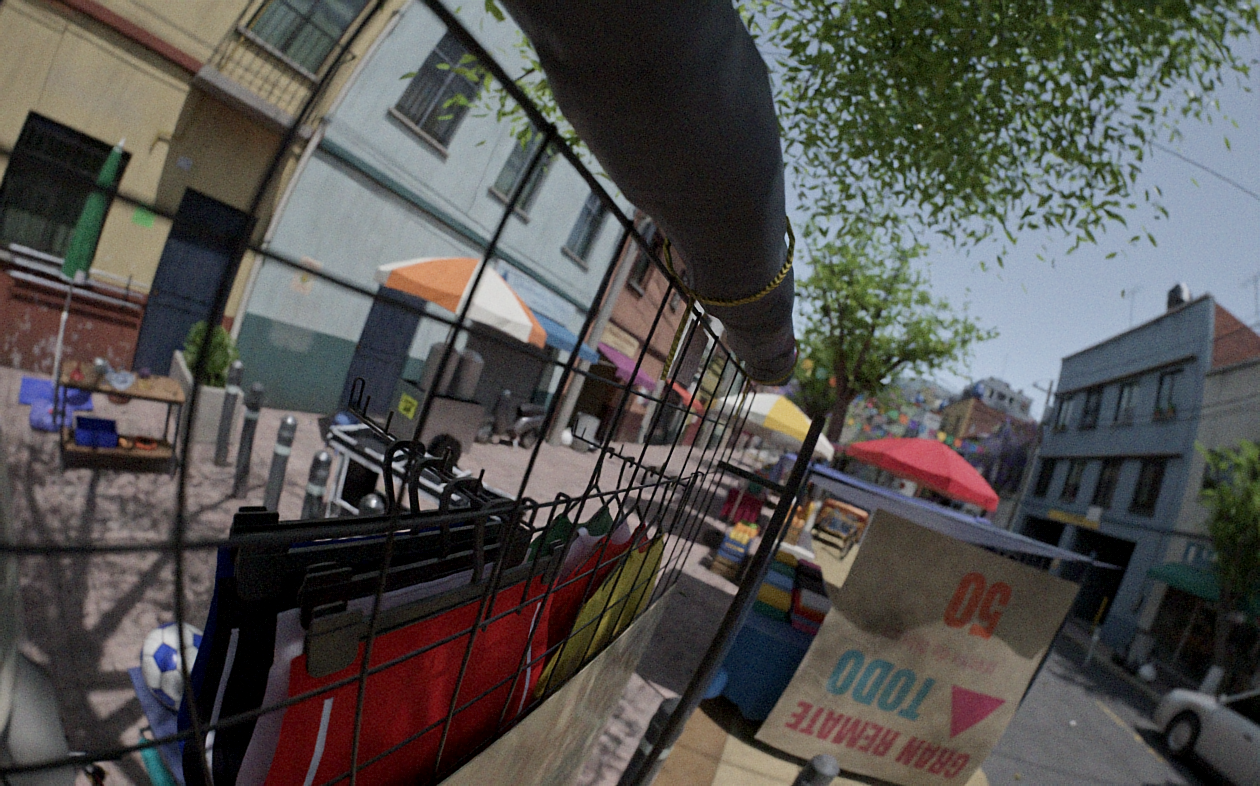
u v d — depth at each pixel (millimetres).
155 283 2589
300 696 145
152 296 2597
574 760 785
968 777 1812
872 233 3048
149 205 59
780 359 729
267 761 185
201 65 2017
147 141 1926
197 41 1859
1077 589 1846
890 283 2675
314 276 115
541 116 172
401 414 4921
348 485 2847
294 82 3026
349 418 4189
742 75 175
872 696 2182
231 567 227
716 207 254
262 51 2520
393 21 3524
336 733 211
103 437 1513
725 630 778
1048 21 507
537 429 8661
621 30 119
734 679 2590
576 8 109
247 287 3507
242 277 3474
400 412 4931
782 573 3534
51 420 1292
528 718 407
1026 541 2020
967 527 2279
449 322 178
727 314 437
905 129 1412
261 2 2181
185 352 2874
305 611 219
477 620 273
